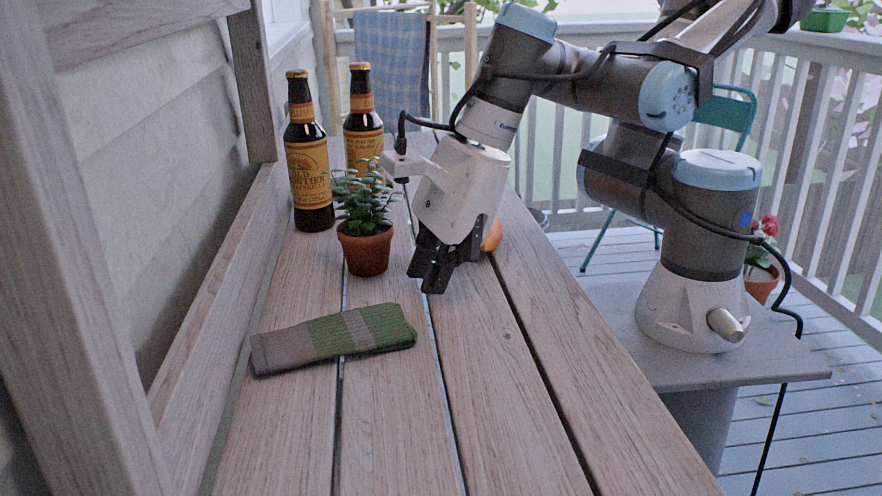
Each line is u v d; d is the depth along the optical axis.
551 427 0.496
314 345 0.586
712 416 0.691
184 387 0.428
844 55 1.902
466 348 0.603
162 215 0.551
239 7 0.731
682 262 0.648
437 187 0.651
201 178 0.680
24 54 0.245
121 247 0.460
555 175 2.726
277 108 1.317
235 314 0.592
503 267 0.763
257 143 0.885
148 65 0.546
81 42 0.315
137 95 0.510
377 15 1.603
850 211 1.937
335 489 1.193
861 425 1.677
